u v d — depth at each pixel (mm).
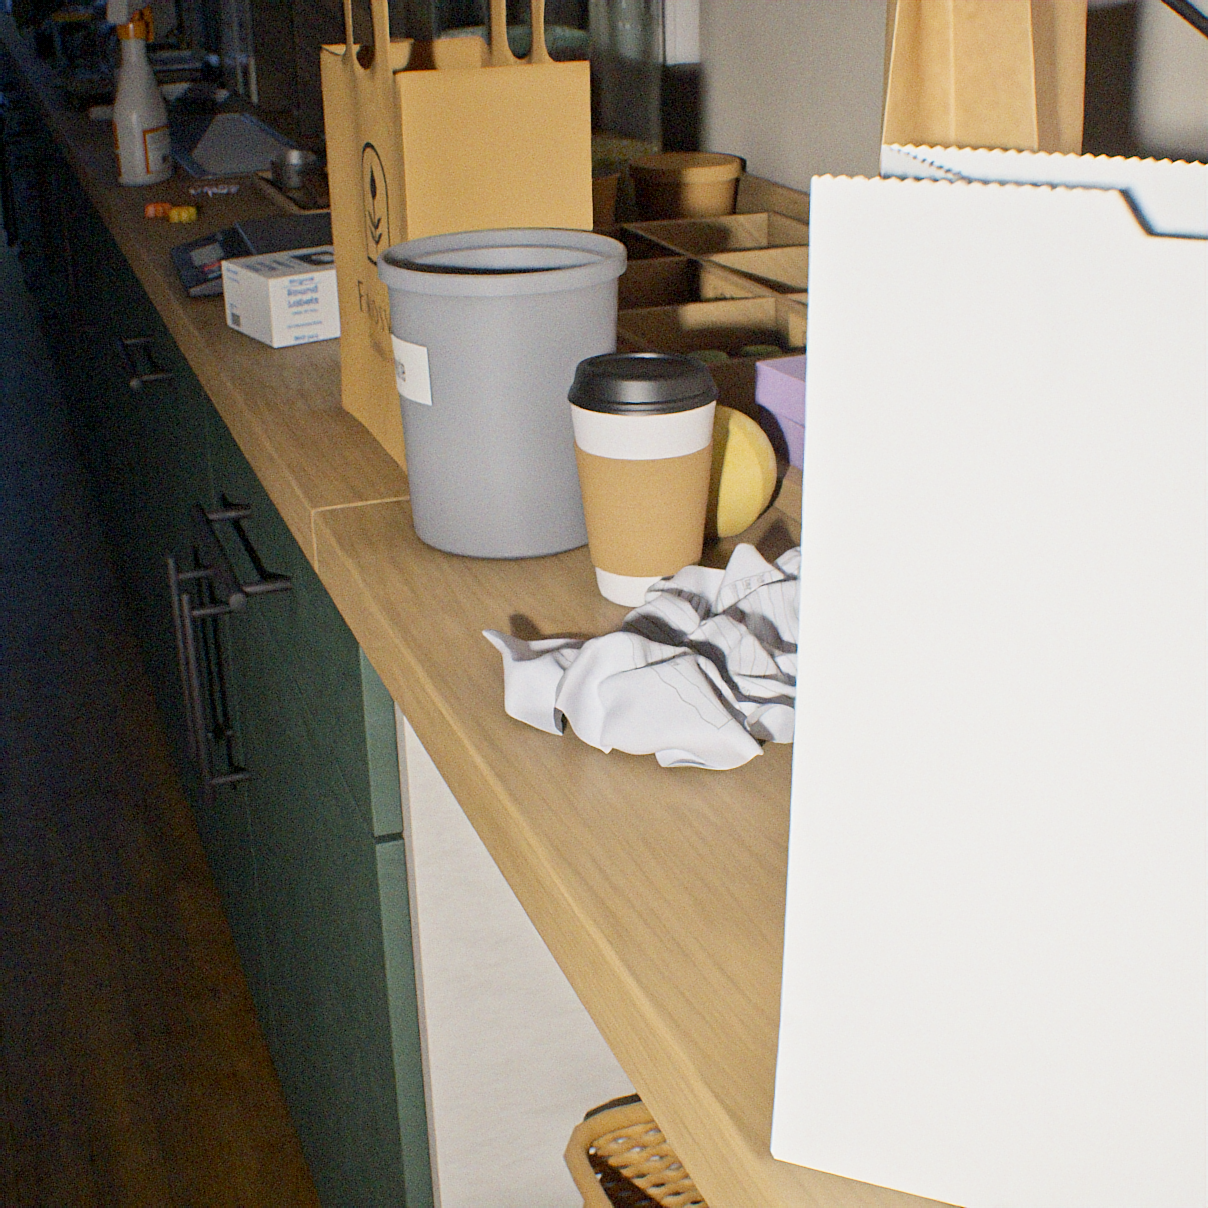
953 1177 444
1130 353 372
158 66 3127
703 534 820
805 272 1367
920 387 390
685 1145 512
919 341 387
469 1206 1135
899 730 416
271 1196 1788
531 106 920
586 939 577
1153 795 397
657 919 575
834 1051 449
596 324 850
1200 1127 413
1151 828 399
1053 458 385
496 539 871
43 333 3803
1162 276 366
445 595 838
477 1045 1092
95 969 2177
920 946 431
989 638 401
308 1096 1572
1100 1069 420
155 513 2164
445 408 851
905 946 432
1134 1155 422
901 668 411
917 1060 440
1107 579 388
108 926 2268
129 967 2180
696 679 663
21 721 2837
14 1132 1884
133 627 3190
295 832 1371
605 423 777
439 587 847
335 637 1063
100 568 3471
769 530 910
